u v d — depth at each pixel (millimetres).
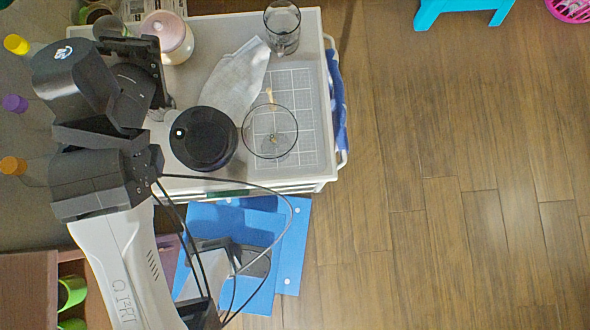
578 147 1432
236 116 787
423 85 1466
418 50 1488
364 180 1408
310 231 1377
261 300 802
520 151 1428
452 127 1441
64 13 1342
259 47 804
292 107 805
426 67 1478
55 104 313
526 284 1354
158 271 374
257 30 835
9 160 579
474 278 1356
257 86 800
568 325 1333
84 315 775
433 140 1433
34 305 524
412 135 1435
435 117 1447
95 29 754
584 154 1428
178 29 738
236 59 804
